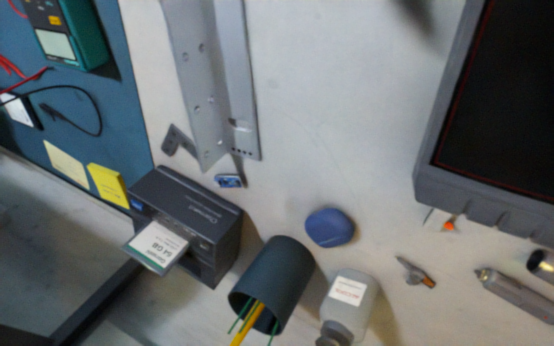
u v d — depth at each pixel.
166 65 0.426
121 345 0.542
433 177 0.286
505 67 0.222
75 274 0.649
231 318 0.600
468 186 0.276
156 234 0.493
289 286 0.439
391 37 0.282
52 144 0.705
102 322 0.567
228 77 0.381
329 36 0.307
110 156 0.614
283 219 0.475
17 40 0.559
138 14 0.404
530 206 0.260
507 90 0.228
